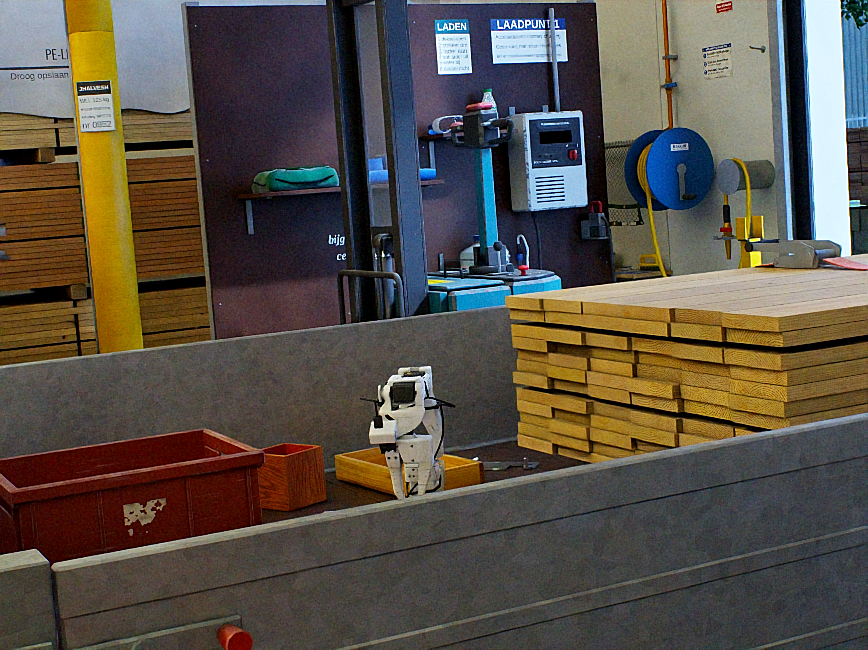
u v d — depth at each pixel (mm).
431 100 6172
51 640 1091
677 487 1360
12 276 6550
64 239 6646
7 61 6471
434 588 1247
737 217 6405
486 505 1263
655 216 6971
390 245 5140
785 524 1429
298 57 5877
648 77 6896
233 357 2776
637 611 1351
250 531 1168
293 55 5866
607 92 7226
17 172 6530
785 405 1949
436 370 2985
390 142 4905
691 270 6757
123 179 5304
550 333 2483
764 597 1422
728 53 6329
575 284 6570
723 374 2080
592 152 6571
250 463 2217
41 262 6605
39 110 6552
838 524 1462
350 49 5323
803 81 5896
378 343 2919
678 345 2149
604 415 2381
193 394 2743
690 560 1376
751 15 6166
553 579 1304
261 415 2810
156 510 2163
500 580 1278
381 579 1223
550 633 1306
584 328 2458
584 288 2650
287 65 5857
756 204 6276
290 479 2527
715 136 6482
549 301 2481
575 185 6339
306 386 2851
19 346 6565
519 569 1287
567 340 2435
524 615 1289
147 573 1123
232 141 5767
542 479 1290
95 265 5306
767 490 1416
